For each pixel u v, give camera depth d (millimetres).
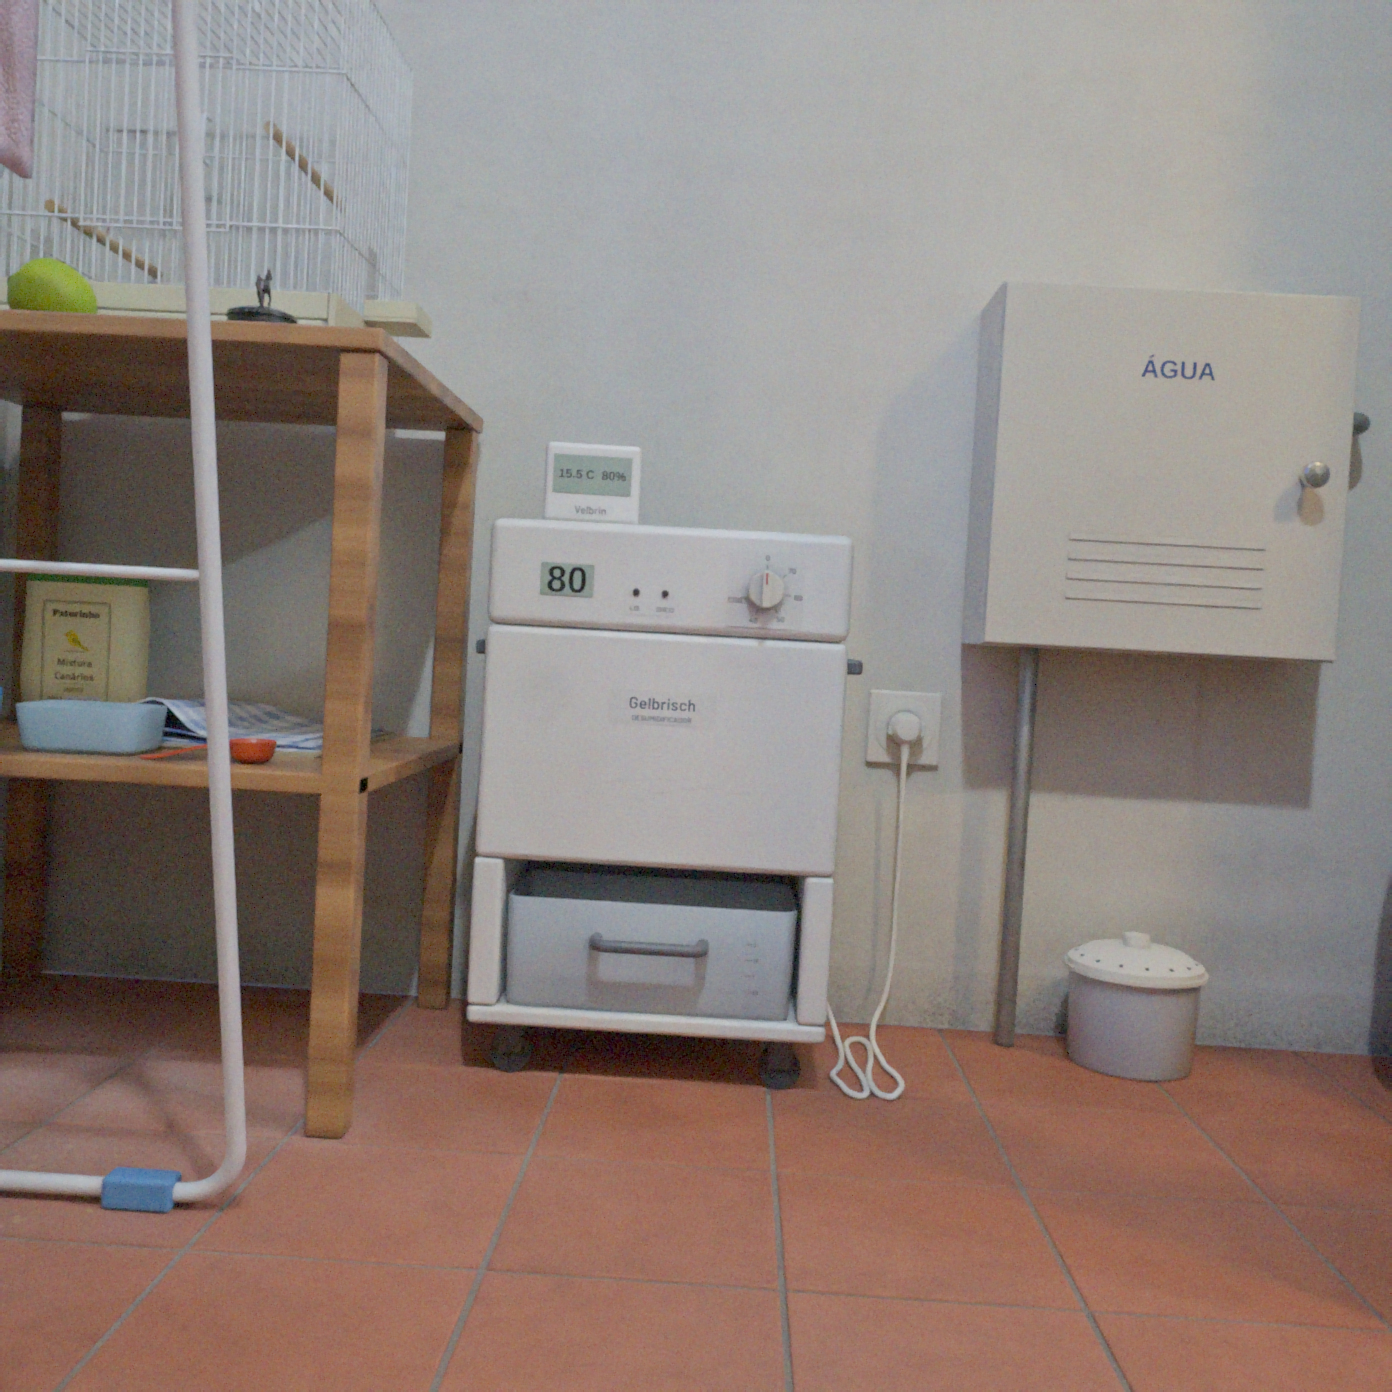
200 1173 1019
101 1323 797
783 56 1496
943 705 1517
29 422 1477
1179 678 1509
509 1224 961
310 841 1542
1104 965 1387
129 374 1244
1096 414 1372
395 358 1113
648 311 1510
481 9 1503
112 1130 1093
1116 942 1449
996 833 1521
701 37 1497
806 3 1493
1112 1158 1155
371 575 1091
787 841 1252
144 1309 816
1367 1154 1199
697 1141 1140
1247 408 1367
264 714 1415
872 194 1498
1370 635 1502
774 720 1248
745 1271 909
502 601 1251
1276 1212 1059
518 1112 1185
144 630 1419
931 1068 1378
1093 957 1406
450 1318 825
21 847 1494
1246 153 1486
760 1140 1151
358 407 1076
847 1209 1019
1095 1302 892
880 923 1528
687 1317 843
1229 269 1491
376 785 1144
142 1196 945
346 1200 985
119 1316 808
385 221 1376
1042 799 1518
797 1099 1260
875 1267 925
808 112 1497
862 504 1511
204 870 1547
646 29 1498
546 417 1517
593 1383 762
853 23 1492
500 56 1504
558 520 1268
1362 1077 1430
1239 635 1376
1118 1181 1104
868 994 1531
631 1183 1045
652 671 1249
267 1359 768
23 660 1395
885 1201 1038
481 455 1521
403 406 1339
